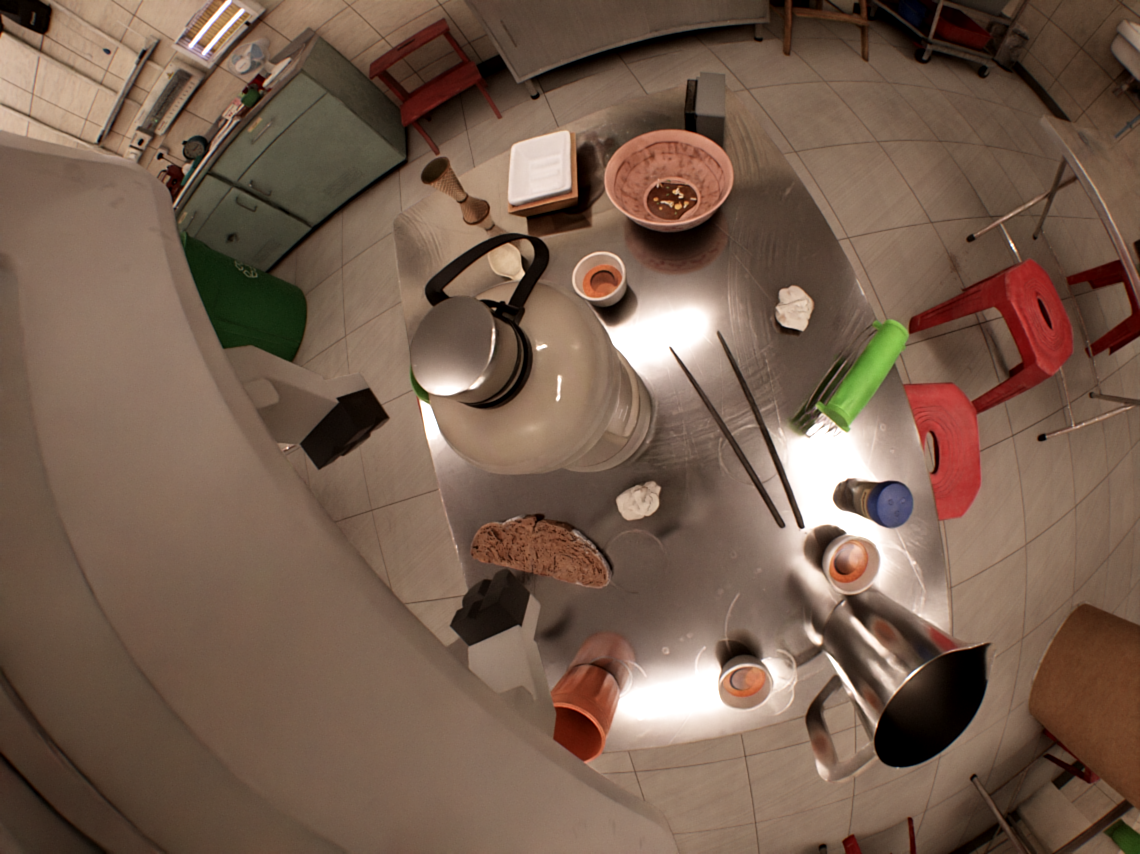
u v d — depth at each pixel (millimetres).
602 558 441
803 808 964
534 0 815
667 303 443
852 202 1015
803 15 765
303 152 1151
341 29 818
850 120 994
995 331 859
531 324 224
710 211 370
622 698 440
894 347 291
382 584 54
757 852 986
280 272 1786
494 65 1390
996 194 794
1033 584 764
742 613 408
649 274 450
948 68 739
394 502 1447
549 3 843
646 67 1226
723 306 425
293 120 959
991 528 857
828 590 382
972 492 555
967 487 561
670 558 433
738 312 421
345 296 1585
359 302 1553
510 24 915
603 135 473
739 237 421
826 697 323
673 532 433
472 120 1449
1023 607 772
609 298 417
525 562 467
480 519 499
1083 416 684
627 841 56
